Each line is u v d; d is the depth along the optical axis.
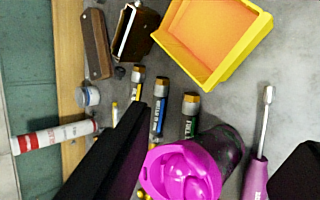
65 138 0.545
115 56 0.354
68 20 0.544
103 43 0.464
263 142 0.235
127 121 0.054
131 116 0.056
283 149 0.235
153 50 0.375
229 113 0.280
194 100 0.295
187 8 0.299
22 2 0.470
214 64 0.280
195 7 0.288
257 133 0.255
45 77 0.562
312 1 0.195
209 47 0.282
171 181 0.186
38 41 0.521
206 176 0.175
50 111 0.605
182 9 0.302
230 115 0.279
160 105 0.353
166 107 0.373
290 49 0.214
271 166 0.248
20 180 0.602
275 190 0.067
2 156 0.540
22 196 0.622
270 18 0.166
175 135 0.367
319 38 0.195
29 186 0.628
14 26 0.473
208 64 0.287
